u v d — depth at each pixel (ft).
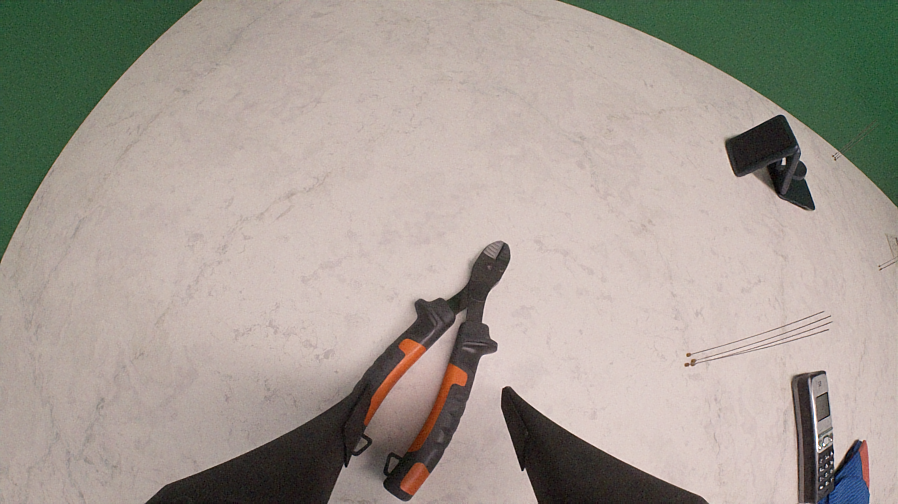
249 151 0.946
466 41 1.259
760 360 0.829
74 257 0.741
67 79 0.799
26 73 0.598
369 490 0.634
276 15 1.269
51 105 0.768
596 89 1.224
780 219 1.090
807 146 1.400
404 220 0.899
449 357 0.770
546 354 0.792
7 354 0.567
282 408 0.682
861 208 1.296
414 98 1.088
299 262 0.824
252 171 0.918
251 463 0.254
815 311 0.929
